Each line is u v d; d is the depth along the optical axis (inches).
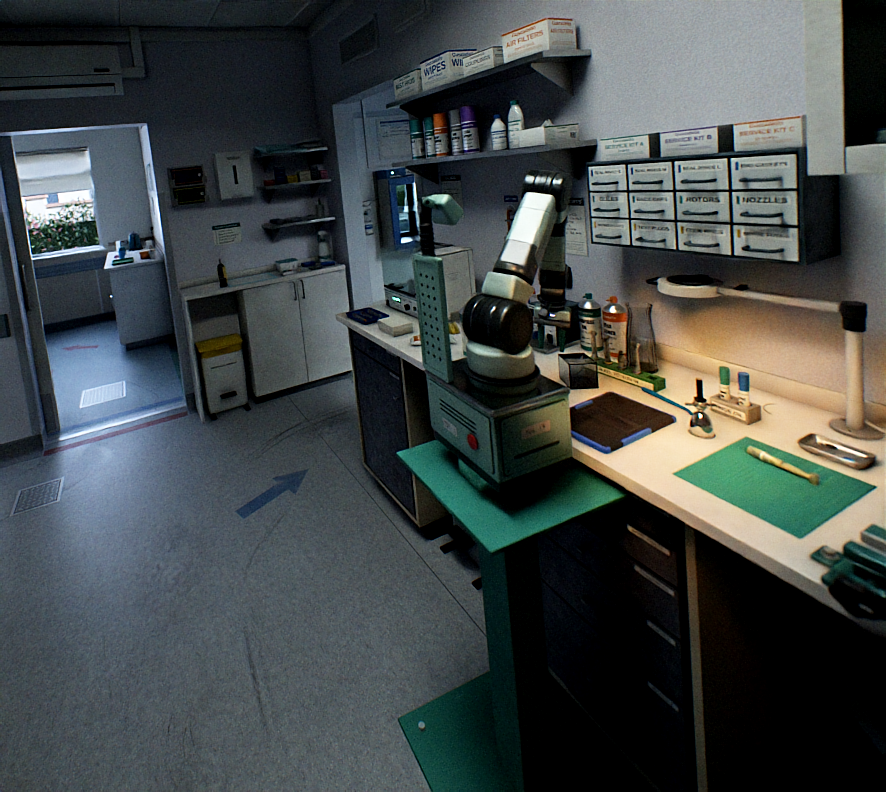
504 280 42.04
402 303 88.03
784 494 35.35
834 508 33.58
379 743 52.17
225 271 132.66
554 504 40.00
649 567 41.11
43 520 95.55
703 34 50.47
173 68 131.37
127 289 192.11
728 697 39.64
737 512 34.35
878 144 31.67
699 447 41.80
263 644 64.79
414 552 77.08
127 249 239.24
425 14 90.86
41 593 77.66
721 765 39.65
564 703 53.43
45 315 234.98
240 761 52.02
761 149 43.42
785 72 44.82
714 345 53.63
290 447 110.99
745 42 47.28
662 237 51.50
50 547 87.82
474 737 51.29
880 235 40.62
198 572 78.16
